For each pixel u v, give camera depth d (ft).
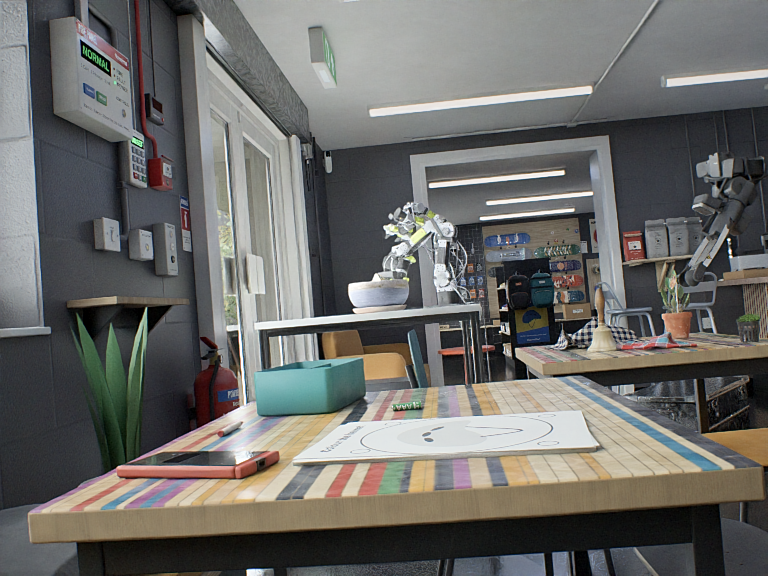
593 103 16.816
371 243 19.086
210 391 7.457
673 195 18.419
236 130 11.626
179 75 8.389
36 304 5.070
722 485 1.757
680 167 18.428
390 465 2.140
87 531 1.900
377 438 2.522
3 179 5.128
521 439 2.273
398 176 19.086
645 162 18.514
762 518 8.157
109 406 4.484
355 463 2.212
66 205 5.524
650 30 12.313
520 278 28.806
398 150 19.111
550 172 24.924
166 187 7.309
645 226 17.801
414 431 2.601
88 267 5.794
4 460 4.453
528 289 28.758
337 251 19.161
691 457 1.893
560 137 18.736
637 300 18.408
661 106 17.581
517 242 39.107
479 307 9.730
